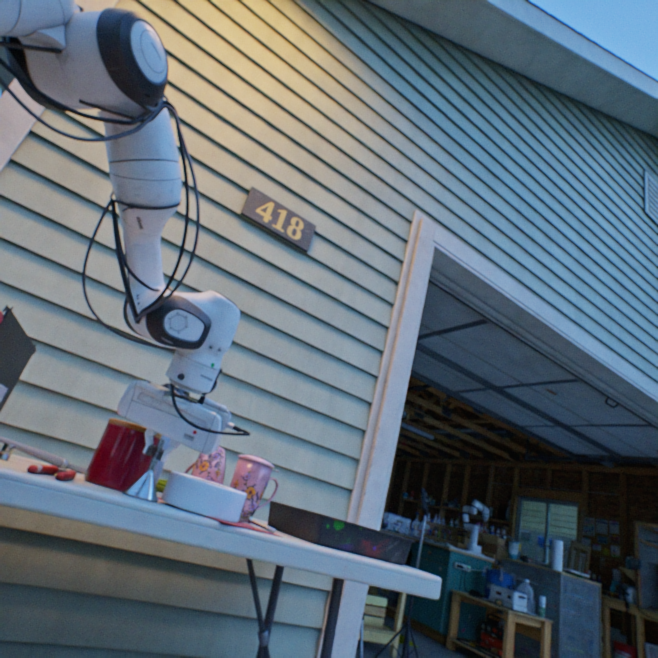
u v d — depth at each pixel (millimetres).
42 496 638
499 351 3779
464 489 9200
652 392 3071
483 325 3433
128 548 1244
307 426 1628
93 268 1343
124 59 557
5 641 1084
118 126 660
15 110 1306
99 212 1391
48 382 1222
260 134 1774
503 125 2797
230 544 764
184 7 1707
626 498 6795
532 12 2592
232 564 1386
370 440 1748
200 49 1713
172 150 710
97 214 1386
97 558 1208
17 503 622
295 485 1559
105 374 1309
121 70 565
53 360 1244
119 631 1199
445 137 2443
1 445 1145
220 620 1343
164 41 1625
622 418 4421
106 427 873
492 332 3498
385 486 1723
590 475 7374
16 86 1321
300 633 1465
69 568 1169
